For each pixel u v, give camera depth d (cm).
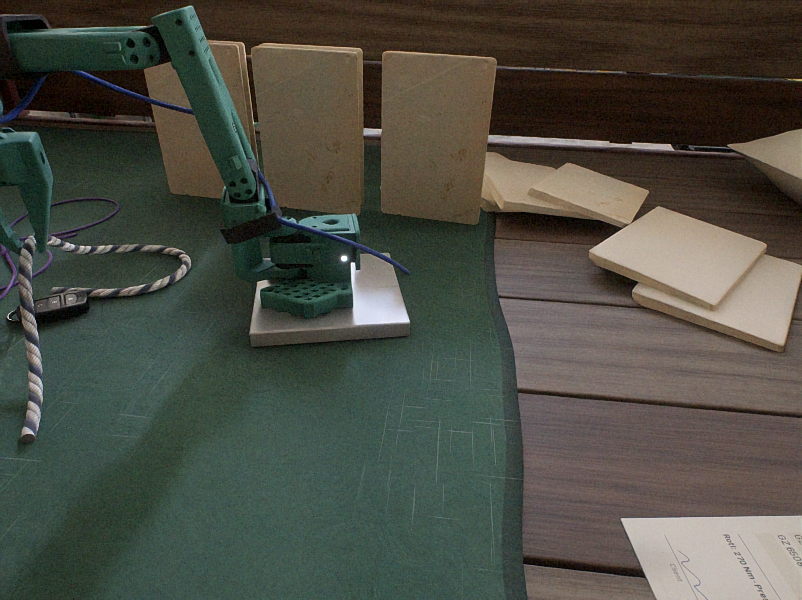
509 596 28.2
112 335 47.6
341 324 47.0
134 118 340.0
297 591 28.2
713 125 100.5
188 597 27.8
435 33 97.1
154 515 31.9
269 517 32.0
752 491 34.8
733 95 97.4
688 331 50.8
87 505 32.4
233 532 31.1
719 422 40.2
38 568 28.9
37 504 32.4
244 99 68.8
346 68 62.9
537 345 48.1
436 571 29.3
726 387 43.8
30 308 41.4
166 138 73.7
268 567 29.3
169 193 78.4
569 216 70.1
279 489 33.8
